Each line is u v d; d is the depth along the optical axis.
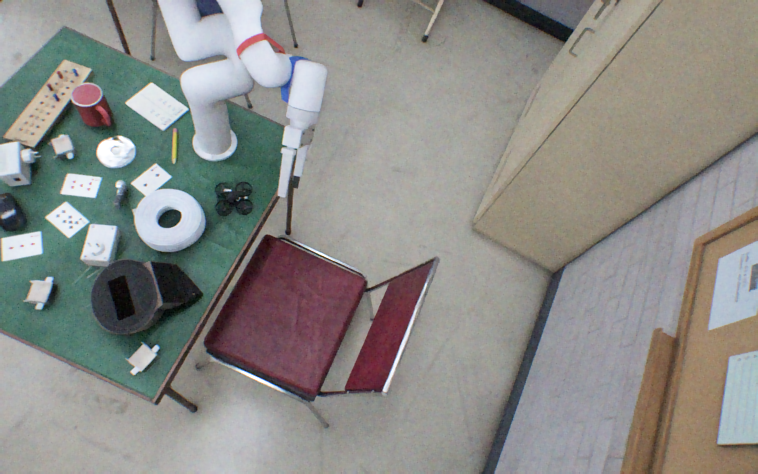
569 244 2.163
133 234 1.381
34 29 2.428
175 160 1.485
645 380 1.175
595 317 1.755
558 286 2.260
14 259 1.299
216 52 1.277
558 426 1.609
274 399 1.949
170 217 1.420
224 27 1.251
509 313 2.273
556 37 3.061
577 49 1.974
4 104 1.468
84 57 1.581
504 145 2.657
